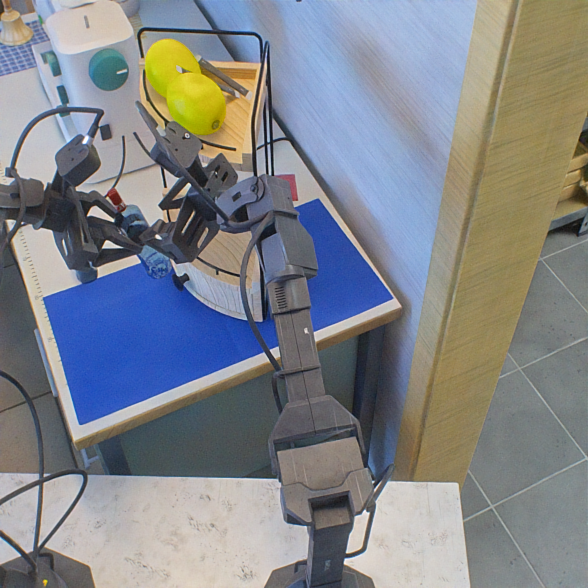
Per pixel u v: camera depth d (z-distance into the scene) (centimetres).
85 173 93.6
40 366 221.2
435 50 102.1
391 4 108.9
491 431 206.7
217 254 130.5
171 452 143.7
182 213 92.8
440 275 118.9
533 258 121.9
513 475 198.9
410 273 132.3
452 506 125.9
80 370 127.3
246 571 119.8
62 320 133.6
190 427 140.7
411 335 140.6
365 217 142.8
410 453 157.2
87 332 132.1
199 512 125.8
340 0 123.4
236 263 129.2
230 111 113.1
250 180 88.2
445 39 99.1
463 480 180.1
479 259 114.9
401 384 153.3
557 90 95.7
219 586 118.4
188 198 93.7
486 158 98.9
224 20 184.2
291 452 81.6
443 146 108.2
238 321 133.1
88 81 137.7
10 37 183.4
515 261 120.1
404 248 131.3
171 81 110.2
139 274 140.0
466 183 103.0
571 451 202.9
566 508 193.2
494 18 86.1
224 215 87.9
